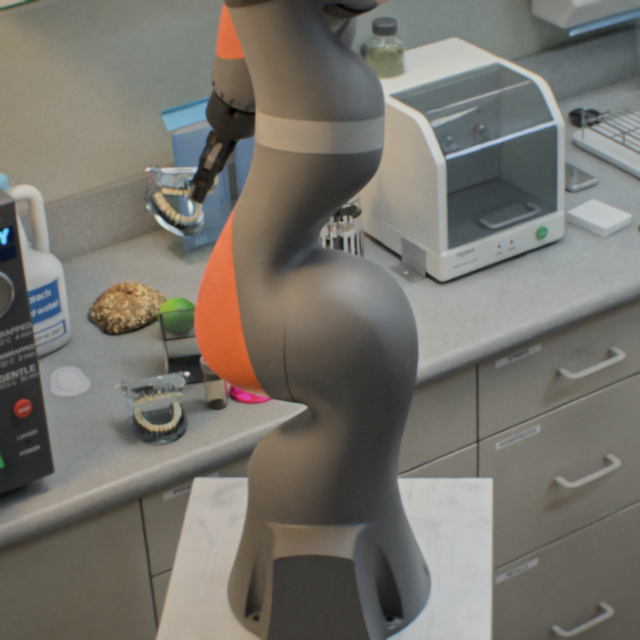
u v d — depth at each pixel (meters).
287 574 2.037
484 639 2.113
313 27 1.890
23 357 2.278
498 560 2.904
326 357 1.950
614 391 2.893
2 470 2.329
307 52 1.888
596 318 2.801
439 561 2.245
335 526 2.063
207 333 2.012
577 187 3.049
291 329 1.950
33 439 2.336
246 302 1.968
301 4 1.877
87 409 2.552
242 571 2.154
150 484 2.419
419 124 2.704
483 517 2.318
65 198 2.900
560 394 2.825
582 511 2.970
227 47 2.291
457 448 2.747
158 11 2.863
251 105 2.344
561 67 3.349
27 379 2.295
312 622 2.069
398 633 2.131
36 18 2.750
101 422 2.522
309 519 2.060
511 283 2.799
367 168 1.941
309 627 2.073
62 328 2.683
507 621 2.979
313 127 1.903
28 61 2.772
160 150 2.970
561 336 2.774
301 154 1.913
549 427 2.842
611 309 2.780
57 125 2.846
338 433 2.006
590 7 3.187
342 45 1.923
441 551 2.262
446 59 2.891
